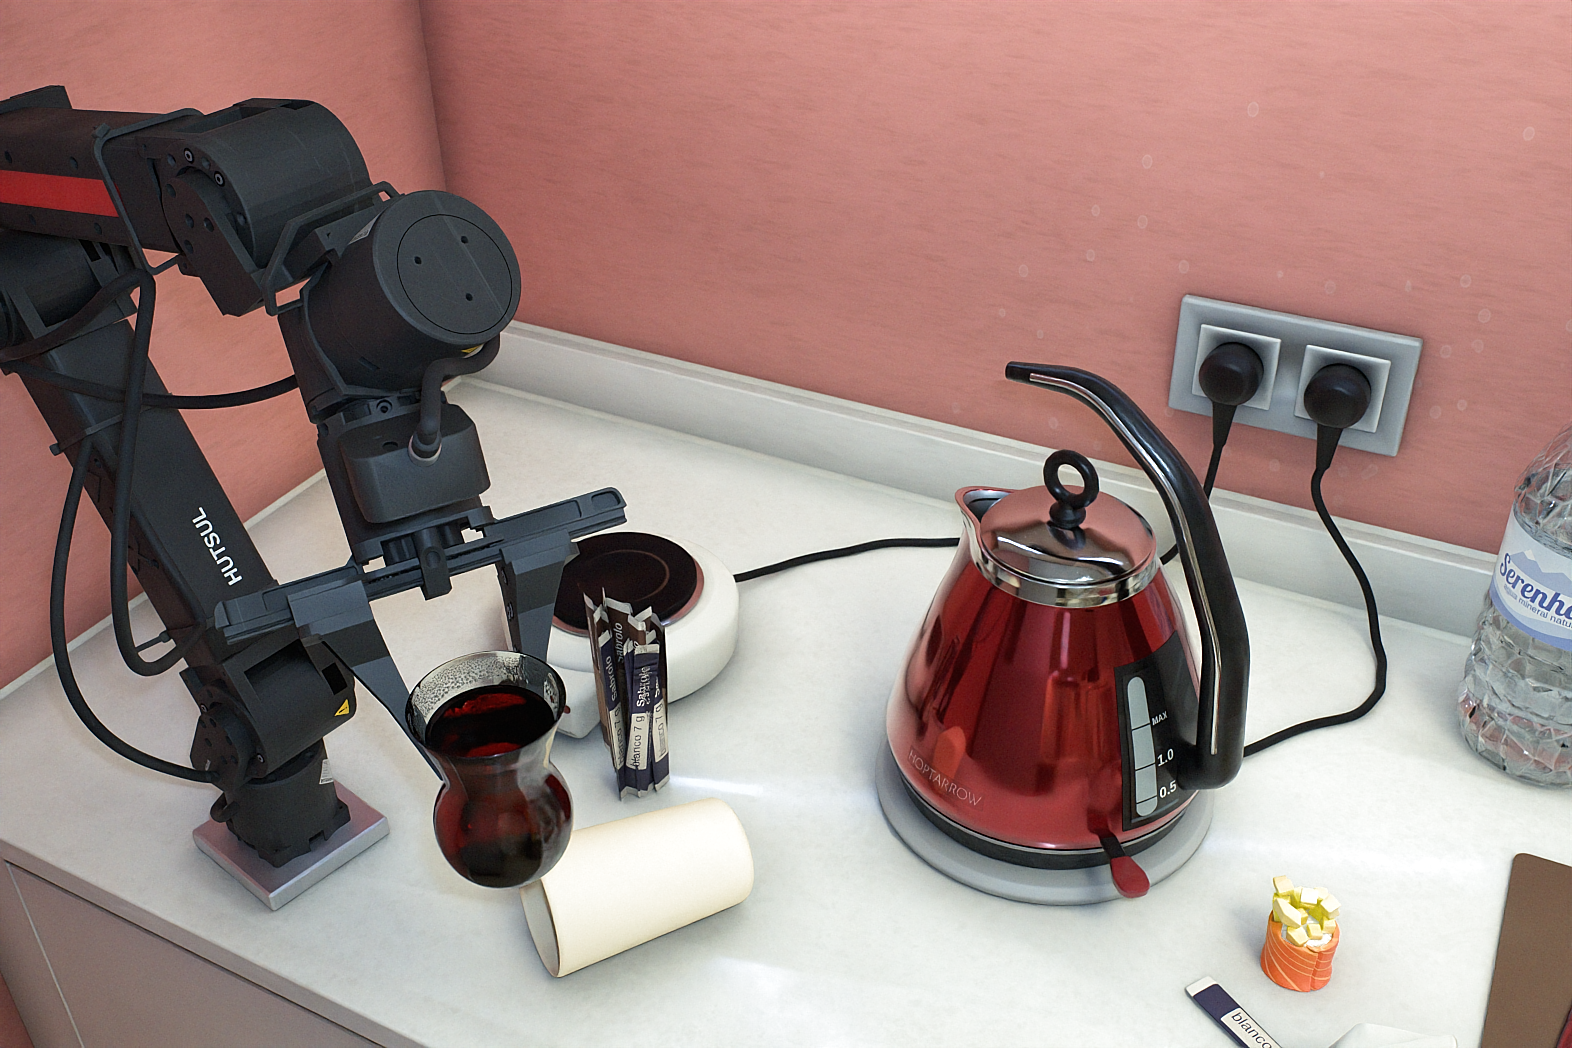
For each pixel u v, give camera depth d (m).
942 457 1.224
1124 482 1.158
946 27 1.063
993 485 1.214
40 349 0.746
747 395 1.289
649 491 1.275
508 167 1.314
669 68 1.187
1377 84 0.948
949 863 0.907
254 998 0.946
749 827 0.952
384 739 1.027
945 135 1.104
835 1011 0.836
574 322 1.366
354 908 0.905
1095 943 0.870
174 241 0.662
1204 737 0.850
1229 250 1.046
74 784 0.998
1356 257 1.007
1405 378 1.021
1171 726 0.866
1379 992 0.838
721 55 1.160
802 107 1.149
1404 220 0.981
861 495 1.262
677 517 1.242
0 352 0.772
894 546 1.199
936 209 1.137
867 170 1.149
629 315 1.331
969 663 0.865
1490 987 0.839
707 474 1.295
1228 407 1.065
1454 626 1.085
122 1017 1.064
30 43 0.972
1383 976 0.847
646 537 1.101
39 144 0.700
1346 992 0.838
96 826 0.966
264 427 1.236
